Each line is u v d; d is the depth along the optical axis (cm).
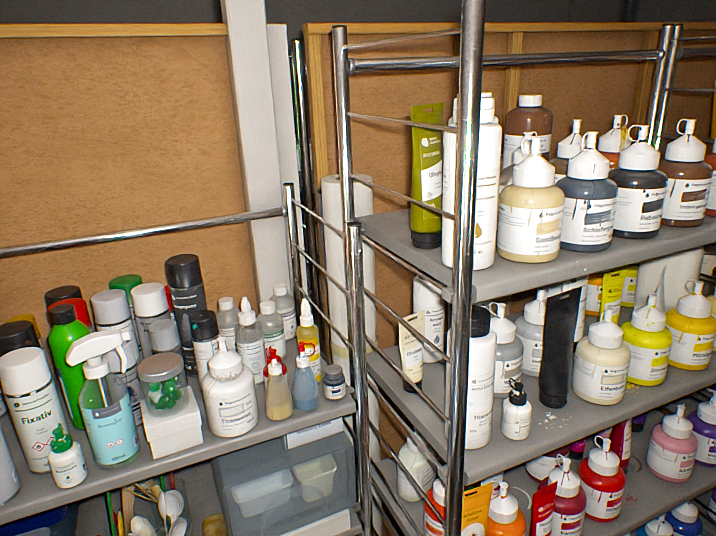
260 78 107.9
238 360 85.4
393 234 86.3
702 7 404.4
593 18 448.7
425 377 99.6
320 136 119.8
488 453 79.5
